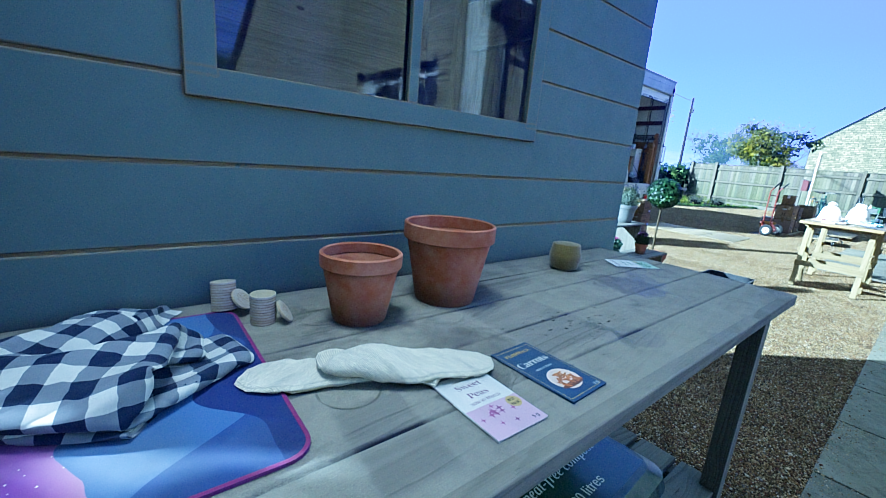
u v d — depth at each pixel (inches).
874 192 575.73
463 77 75.90
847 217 203.46
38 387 13.10
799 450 69.98
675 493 41.53
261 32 65.81
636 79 49.79
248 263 26.05
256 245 26.11
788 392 88.78
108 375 13.78
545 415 16.33
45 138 19.03
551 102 40.91
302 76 71.27
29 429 12.11
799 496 59.41
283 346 20.32
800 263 182.97
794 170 641.87
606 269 41.53
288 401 15.78
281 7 66.79
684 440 69.86
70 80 19.11
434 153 33.25
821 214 193.04
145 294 22.93
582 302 30.71
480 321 25.52
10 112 18.15
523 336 23.85
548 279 36.15
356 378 17.49
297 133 26.11
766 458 67.23
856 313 150.17
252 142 24.59
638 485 36.94
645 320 28.09
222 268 25.15
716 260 226.26
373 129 29.37
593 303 30.72
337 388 17.17
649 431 71.58
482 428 15.25
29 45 18.08
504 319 26.17
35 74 18.36
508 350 21.74
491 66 70.17
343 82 76.04
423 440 14.48
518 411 16.47
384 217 31.71
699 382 90.16
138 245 22.26
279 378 16.70
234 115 23.66
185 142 22.48
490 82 70.63
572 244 39.14
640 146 400.60
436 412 16.14
